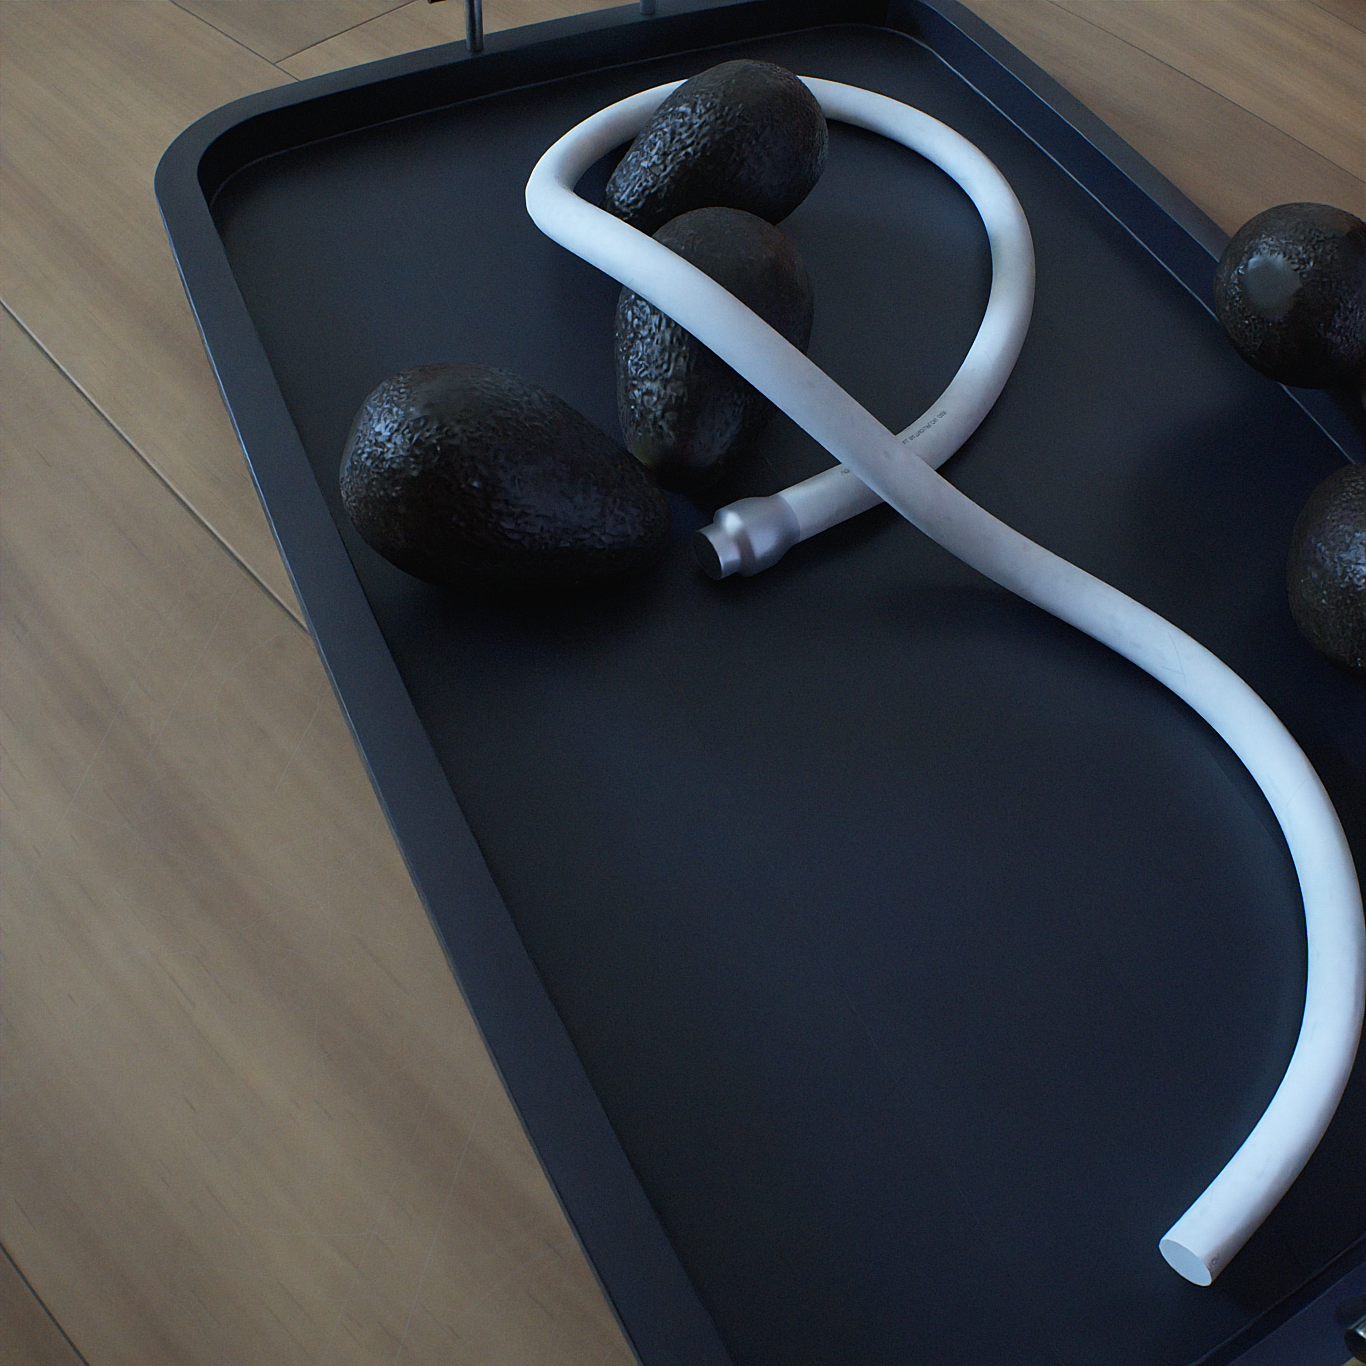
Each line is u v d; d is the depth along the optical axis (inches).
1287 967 13.84
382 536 14.23
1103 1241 12.11
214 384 18.39
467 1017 13.65
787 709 15.31
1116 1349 11.51
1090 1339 11.56
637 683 15.37
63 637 15.86
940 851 14.42
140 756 15.03
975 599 16.37
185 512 17.07
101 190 20.89
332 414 17.43
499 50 21.25
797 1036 13.17
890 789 14.81
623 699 15.24
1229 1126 12.81
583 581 15.37
